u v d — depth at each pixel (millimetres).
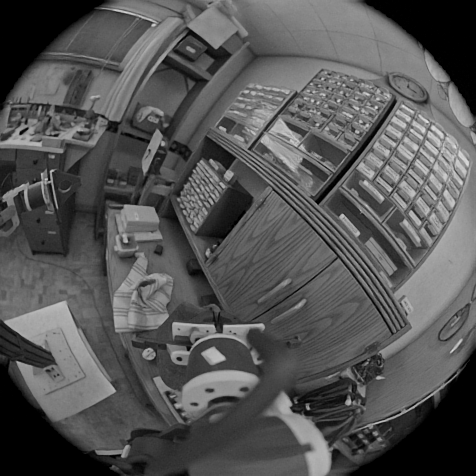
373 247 298
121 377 534
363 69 342
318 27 228
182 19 337
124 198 1418
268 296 378
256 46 698
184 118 843
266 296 382
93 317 697
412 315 286
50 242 607
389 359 279
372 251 299
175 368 199
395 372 194
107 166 777
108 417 242
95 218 1240
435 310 205
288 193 399
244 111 565
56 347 215
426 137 138
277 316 394
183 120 851
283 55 680
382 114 220
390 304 209
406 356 209
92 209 1234
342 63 416
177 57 478
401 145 201
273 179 432
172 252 787
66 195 212
